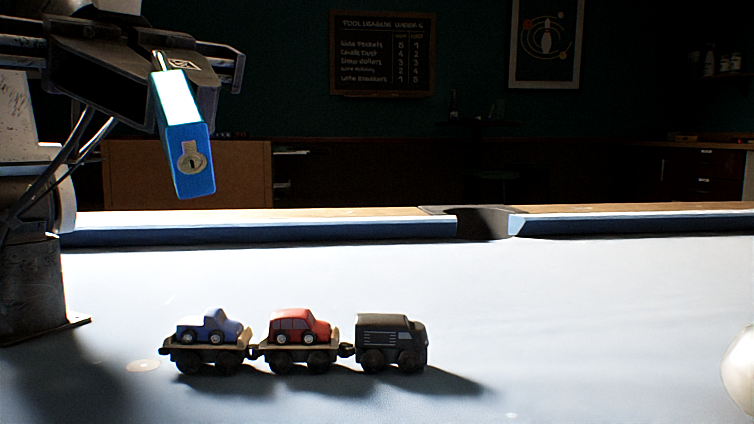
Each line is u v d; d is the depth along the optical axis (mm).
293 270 808
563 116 4609
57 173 555
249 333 474
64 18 291
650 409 409
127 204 2617
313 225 983
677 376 465
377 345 459
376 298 672
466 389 437
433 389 436
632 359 499
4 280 526
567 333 561
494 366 480
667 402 420
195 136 231
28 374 461
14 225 515
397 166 4451
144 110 283
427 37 4324
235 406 408
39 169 575
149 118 264
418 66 4347
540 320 599
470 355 503
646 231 1115
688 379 459
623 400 422
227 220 994
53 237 559
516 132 4566
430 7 4299
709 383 452
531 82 4513
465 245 996
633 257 909
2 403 412
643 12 4579
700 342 541
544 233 1080
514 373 467
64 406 408
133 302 656
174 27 4031
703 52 4548
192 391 432
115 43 300
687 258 905
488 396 426
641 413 403
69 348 516
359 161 4396
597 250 962
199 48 357
